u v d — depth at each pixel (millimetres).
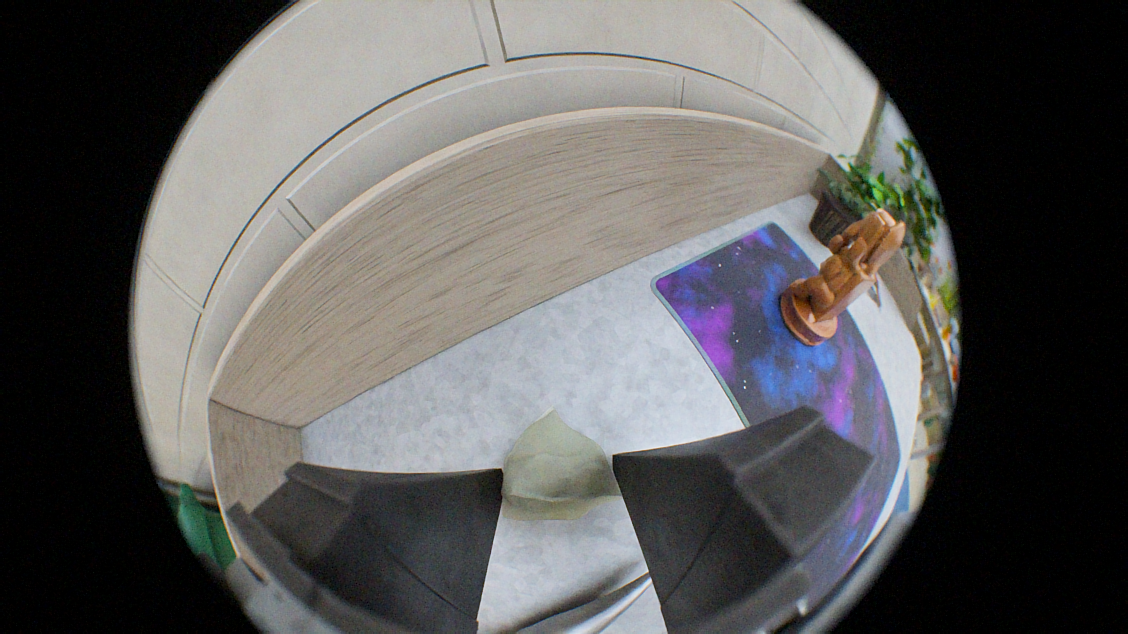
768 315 128
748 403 106
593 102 80
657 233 147
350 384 129
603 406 123
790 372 106
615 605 54
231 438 51
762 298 135
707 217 154
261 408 87
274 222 51
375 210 62
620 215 119
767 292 136
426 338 133
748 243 162
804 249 151
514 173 77
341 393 131
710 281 148
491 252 105
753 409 103
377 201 60
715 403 112
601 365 134
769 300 133
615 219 120
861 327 95
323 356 97
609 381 129
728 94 77
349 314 89
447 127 69
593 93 75
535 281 137
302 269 59
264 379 76
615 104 83
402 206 67
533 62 55
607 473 90
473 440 123
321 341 89
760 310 131
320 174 54
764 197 162
